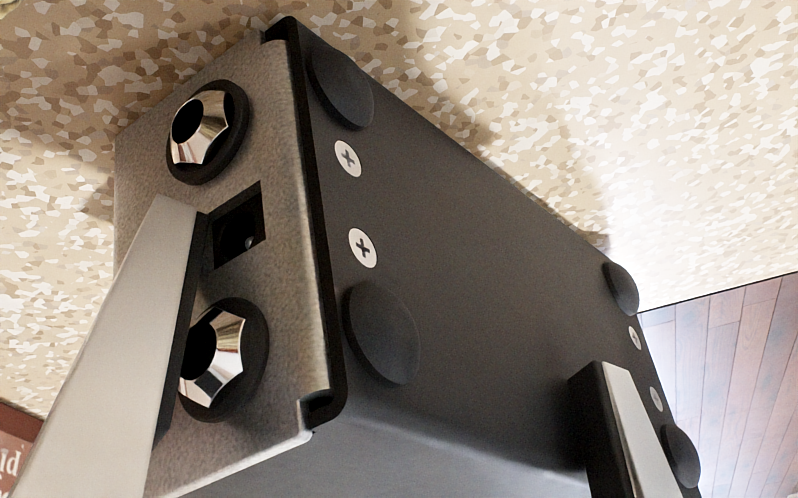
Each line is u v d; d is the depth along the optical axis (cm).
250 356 9.4
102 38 11.6
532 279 14.4
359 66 12.8
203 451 9.5
